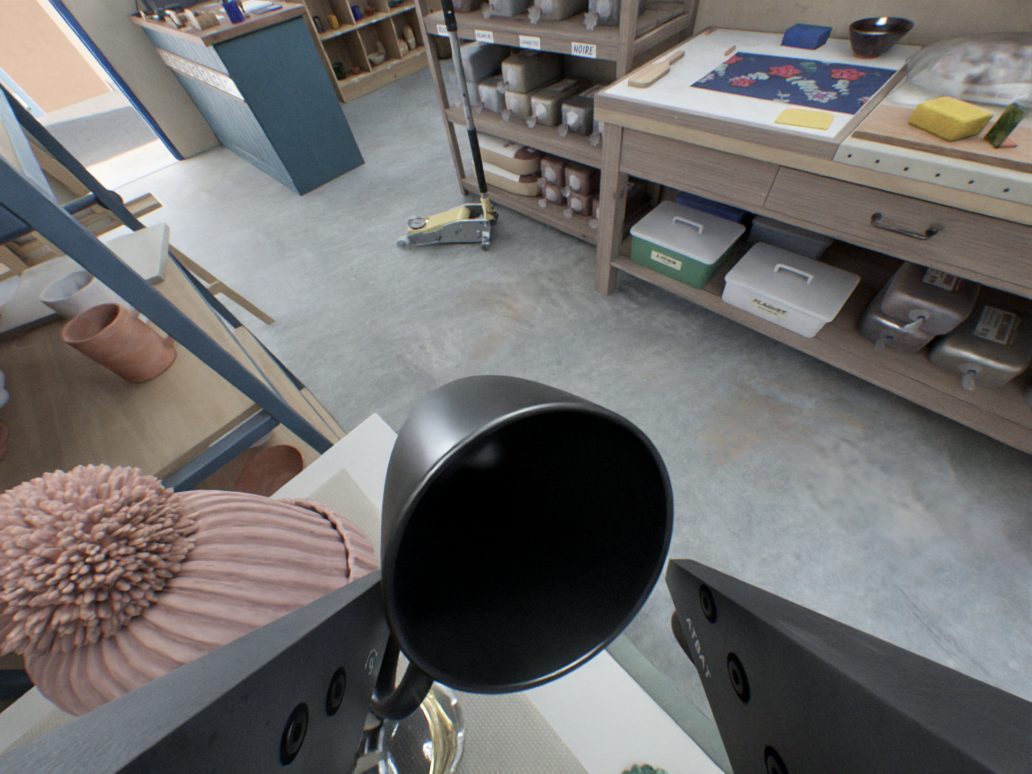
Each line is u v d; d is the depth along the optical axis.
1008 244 0.816
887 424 1.318
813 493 1.217
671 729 0.317
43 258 1.245
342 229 2.463
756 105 1.030
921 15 1.108
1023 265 0.820
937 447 1.255
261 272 2.287
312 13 3.572
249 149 2.988
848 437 1.307
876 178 0.872
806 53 1.193
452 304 1.928
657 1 1.507
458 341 1.776
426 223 2.227
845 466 1.253
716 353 1.571
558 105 1.762
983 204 0.784
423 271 2.112
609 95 1.186
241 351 0.644
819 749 0.057
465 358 1.711
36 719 0.373
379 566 0.418
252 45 2.211
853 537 1.133
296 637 0.071
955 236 0.864
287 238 2.477
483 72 1.983
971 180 0.773
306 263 2.287
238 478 0.795
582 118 1.675
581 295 1.859
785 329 1.354
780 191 1.048
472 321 1.841
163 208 2.939
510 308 1.863
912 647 0.977
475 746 0.325
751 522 1.189
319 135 2.675
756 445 1.328
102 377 0.646
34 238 1.213
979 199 0.783
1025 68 0.859
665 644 1.038
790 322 1.325
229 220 2.707
